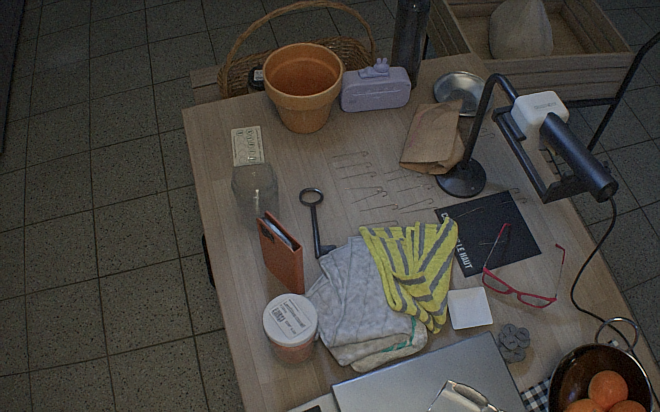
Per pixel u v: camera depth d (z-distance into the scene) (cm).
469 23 173.3
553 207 97.2
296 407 72.4
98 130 225.5
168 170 214.1
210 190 98.1
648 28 276.3
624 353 75.8
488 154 103.6
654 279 189.6
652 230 201.7
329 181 99.5
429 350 82.5
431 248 89.9
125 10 271.8
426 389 69.4
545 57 140.3
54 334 175.1
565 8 174.2
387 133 106.0
